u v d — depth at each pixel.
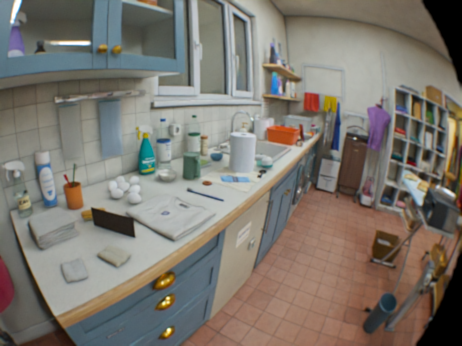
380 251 1.255
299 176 1.980
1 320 0.744
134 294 0.588
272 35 2.425
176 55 0.909
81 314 0.395
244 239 1.133
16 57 0.468
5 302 0.381
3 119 0.705
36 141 0.839
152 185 1.077
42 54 0.526
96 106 1.017
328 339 0.780
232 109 1.912
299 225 2.156
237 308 1.262
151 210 0.823
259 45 2.153
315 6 2.000
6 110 0.705
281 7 2.437
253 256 1.386
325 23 2.271
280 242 1.925
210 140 1.754
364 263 1.316
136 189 0.957
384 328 0.547
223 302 1.219
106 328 0.520
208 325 1.151
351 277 1.230
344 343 0.678
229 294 1.253
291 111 3.263
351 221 2.026
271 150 1.882
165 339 0.747
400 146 1.843
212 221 0.759
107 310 0.521
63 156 0.951
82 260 0.558
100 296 0.439
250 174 1.190
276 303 1.236
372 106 2.146
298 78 2.906
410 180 0.906
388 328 0.513
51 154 0.905
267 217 1.353
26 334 0.853
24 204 0.738
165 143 1.245
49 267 0.511
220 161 1.431
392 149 1.980
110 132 1.109
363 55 1.986
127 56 0.741
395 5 0.682
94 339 0.492
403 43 1.221
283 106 3.055
